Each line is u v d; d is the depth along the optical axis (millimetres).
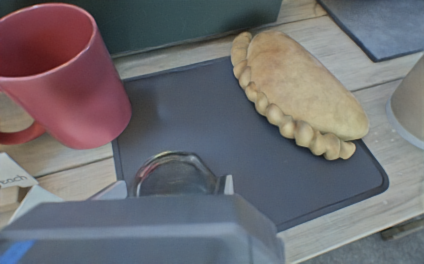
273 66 244
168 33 287
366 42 320
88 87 186
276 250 89
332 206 215
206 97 275
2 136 216
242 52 277
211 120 259
